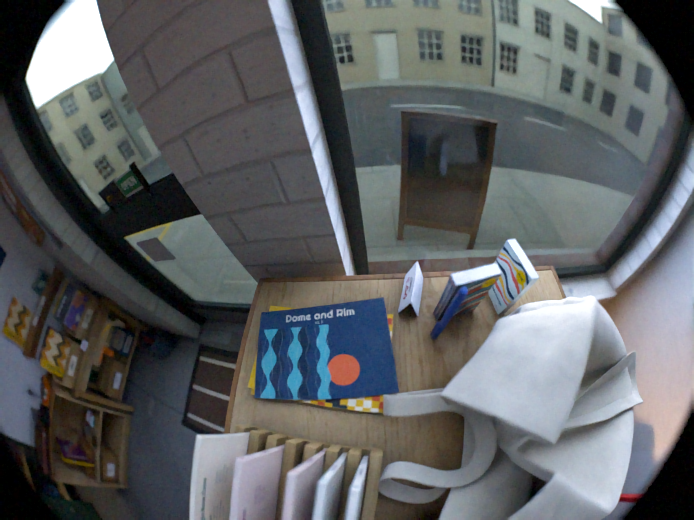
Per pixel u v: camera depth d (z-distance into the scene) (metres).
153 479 0.628
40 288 0.508
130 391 1.100
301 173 0.259
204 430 0.931
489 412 0.111
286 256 0.409
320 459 0.175
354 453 0.185
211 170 0.253
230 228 0.352
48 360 0.408
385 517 0.143
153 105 0.157
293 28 0.148
